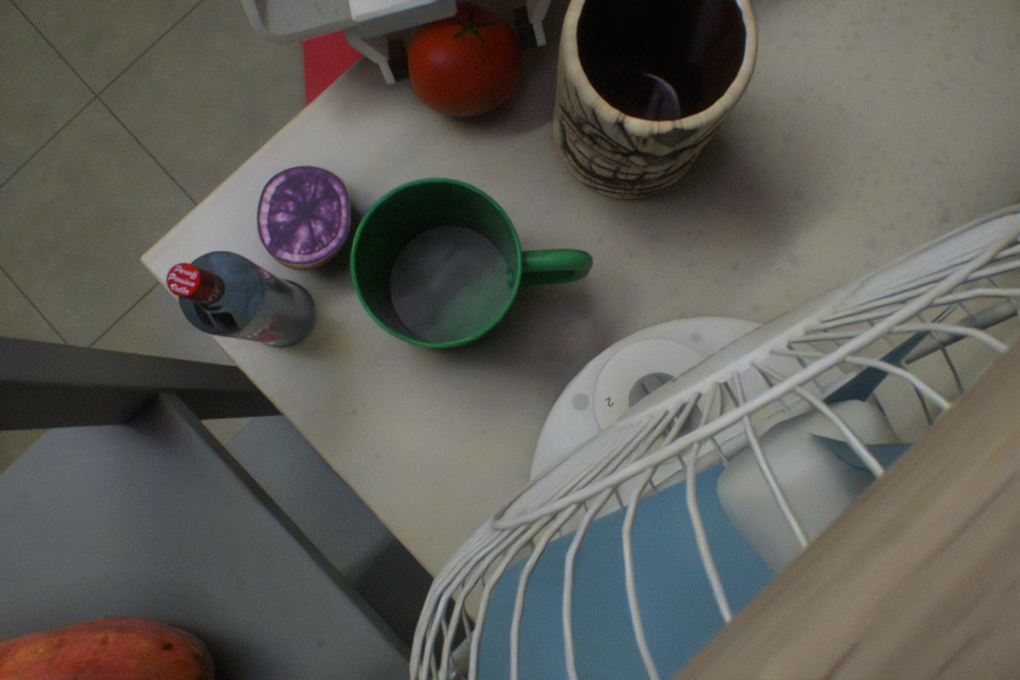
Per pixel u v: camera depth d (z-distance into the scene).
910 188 0.522
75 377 0.390
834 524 0.092
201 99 1.399
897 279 0.214
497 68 0.475
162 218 1.388
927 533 0.076
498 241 0.494
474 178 0.523
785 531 0.230
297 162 0.524
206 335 1.378
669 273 0.520
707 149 0.524
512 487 0.513
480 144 0.524
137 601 0.471
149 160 1.394
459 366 0.517
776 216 0.521
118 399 0.438
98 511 0.473
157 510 0.473
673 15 0.455
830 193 0.522
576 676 0.152
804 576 0.087
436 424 0.515
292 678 0.468
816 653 0.075
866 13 0.528
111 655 0.396
